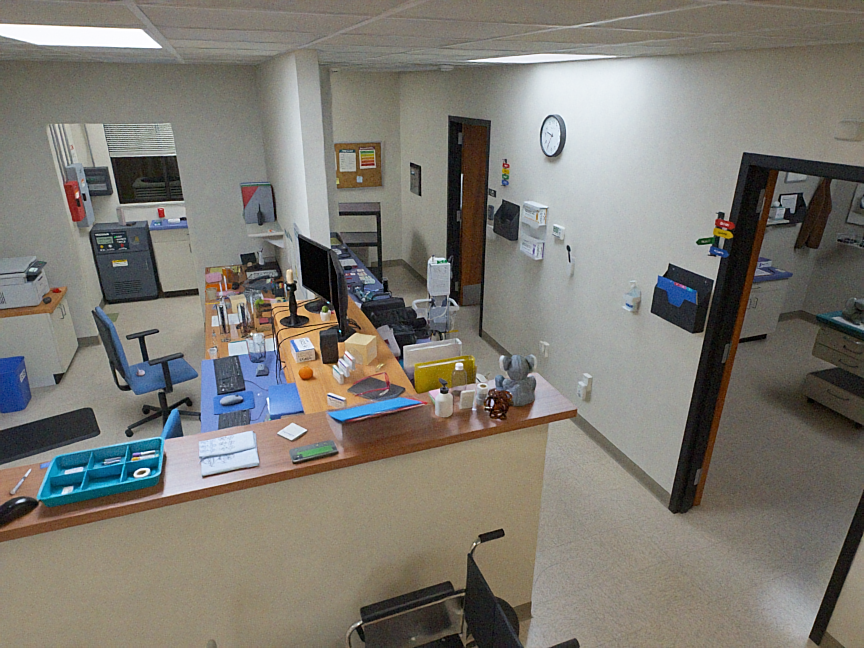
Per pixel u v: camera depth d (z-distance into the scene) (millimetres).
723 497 3639
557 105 4093
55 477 1749
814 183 5805
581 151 3898
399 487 2210
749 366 5363
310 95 3066
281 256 5312
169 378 3994
